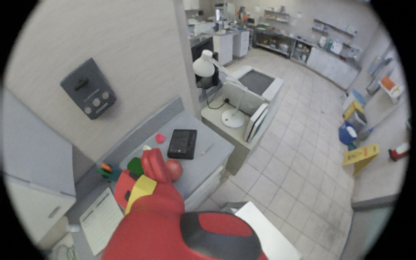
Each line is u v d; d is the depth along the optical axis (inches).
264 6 103.45
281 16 99.28
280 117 66.48
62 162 6.84
